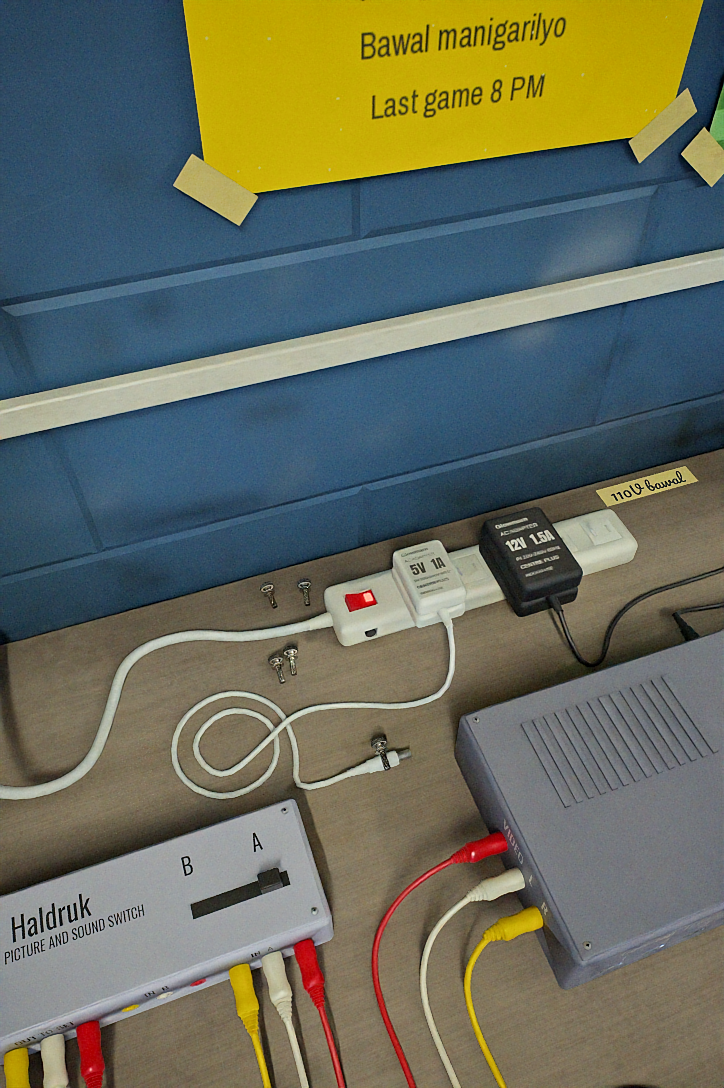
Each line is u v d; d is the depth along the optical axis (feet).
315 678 1.898
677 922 1.367
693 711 1.620
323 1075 1.387
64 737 1.802
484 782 1.572
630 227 1.723
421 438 1.973
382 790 1.719
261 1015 1.446
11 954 1.388
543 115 1.446
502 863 1.618
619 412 2.156
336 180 1.400
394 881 1.596
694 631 1.846
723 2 1.433
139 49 1.182
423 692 1.872
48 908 1.438
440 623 1.998
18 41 1.125
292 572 2.105
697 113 1.578
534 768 1.542
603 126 1.501
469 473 2.129
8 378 1.488
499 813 1.530
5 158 1.225
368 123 1.348
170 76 1.221
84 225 1.336
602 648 1.948
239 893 1.451
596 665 1.880
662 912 1.372
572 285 1.729
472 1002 1.458
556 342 1.893
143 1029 1.433
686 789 1.514
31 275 1.366
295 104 1.286
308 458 1.893
